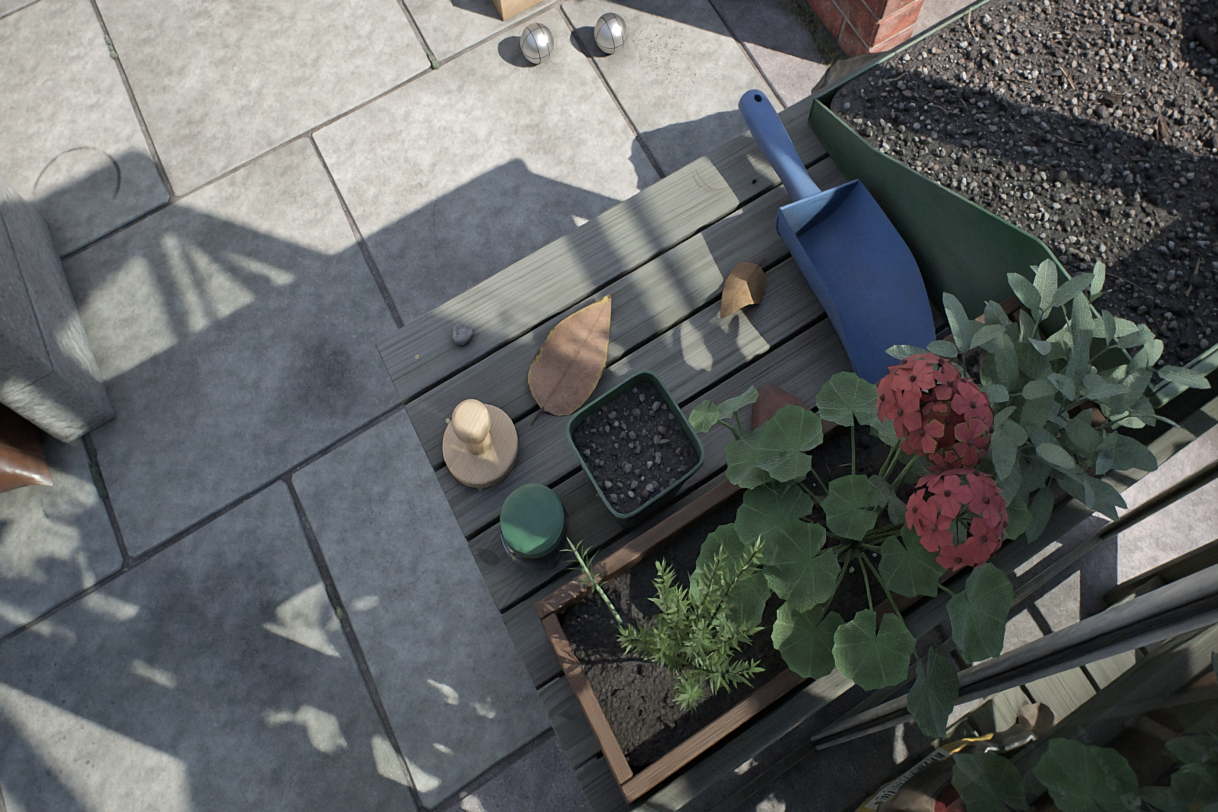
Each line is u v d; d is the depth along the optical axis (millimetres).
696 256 888
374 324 1737
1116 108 899
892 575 577
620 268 884
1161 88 905
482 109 1897
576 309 870
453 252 1788
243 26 1970
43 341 1517
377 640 1545
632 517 724
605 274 882
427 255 1786
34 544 1601
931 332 840
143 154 1864
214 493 1631
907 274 845
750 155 926
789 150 869
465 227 1806
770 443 615
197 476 1641
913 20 1852
